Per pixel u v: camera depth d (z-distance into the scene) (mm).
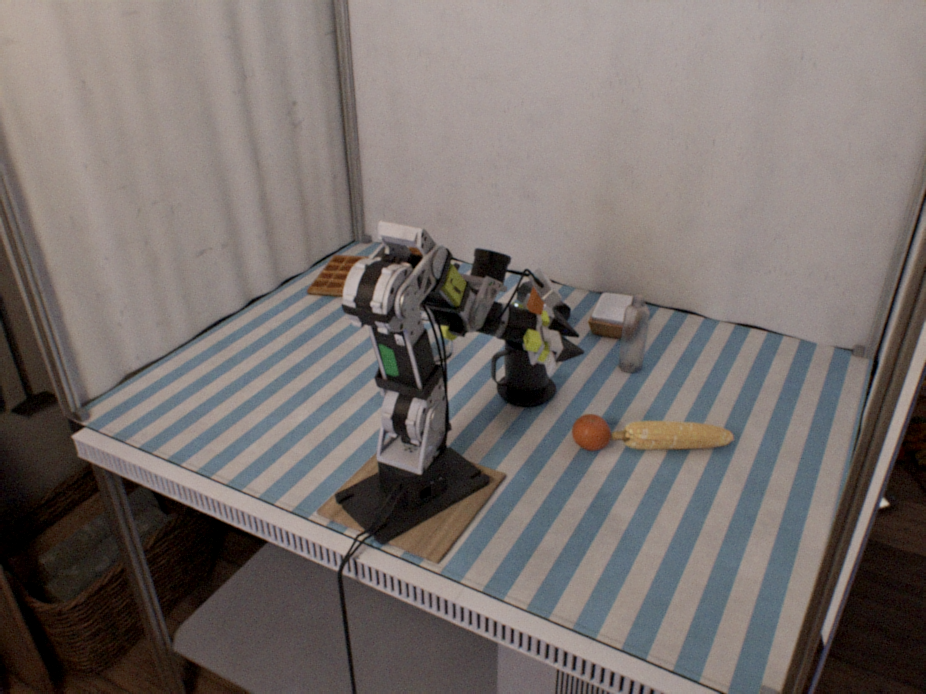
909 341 658
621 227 1742
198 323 1682
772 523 1192
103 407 1460
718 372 1543
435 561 1125
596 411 1437
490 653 1765
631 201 1703
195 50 1500
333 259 1934
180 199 1556
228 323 1722
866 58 1364
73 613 1831
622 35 1544
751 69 1460
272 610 1872
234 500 1249
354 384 1518
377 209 2034
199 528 2143
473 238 1931
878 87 1373
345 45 1827
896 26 1321
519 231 1876
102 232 1417
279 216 1821
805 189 1514
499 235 1899
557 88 1663
